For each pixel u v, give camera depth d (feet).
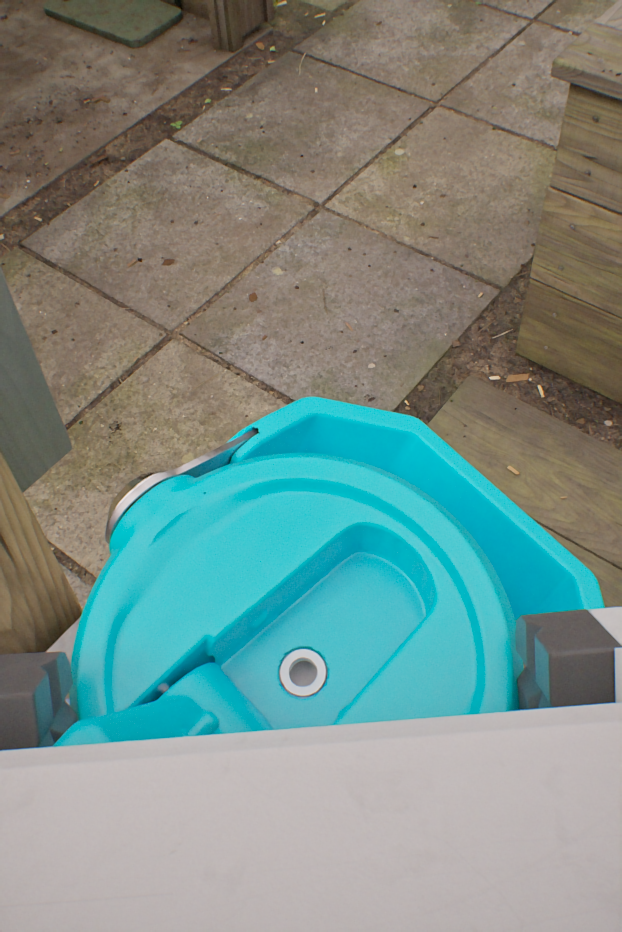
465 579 0.447
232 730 0.430
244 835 0.205
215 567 0.462
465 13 8.757
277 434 0.541
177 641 0.448
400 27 8.644
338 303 6.369
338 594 0.497
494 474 5.423
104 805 0.221
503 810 0.208
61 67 8.432
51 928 0.179
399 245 6.721
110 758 0.244
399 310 6.301
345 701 0.473
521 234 6.742
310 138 7.593
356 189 7.157
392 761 0.232
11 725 0.367
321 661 0.483
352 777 0.226
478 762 0.228
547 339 5.728
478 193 7.058
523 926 0.171
